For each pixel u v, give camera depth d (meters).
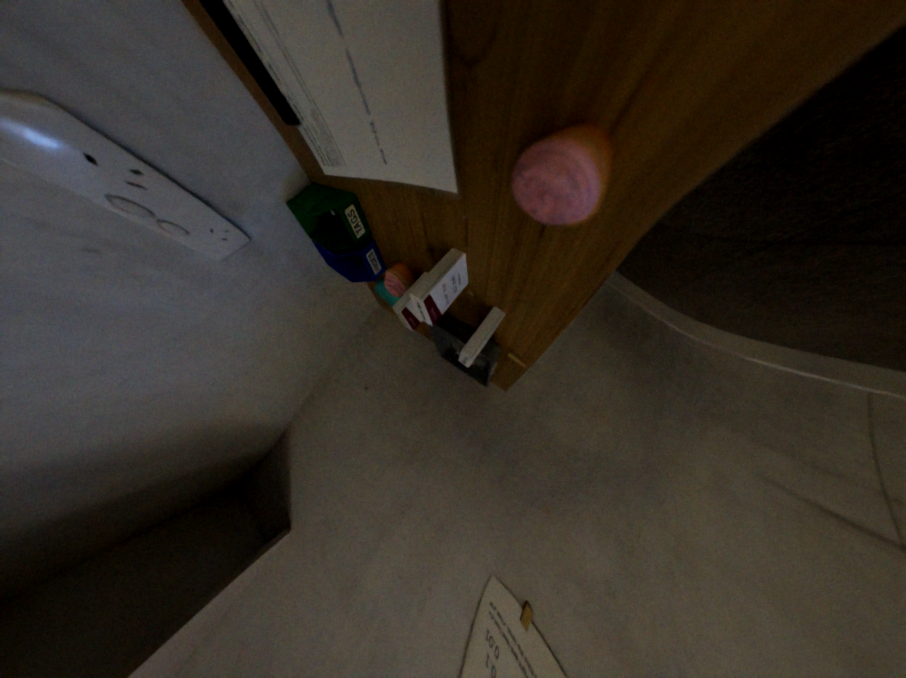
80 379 0.327
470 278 0.347
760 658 0.514
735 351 0.743
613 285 0.880
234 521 0.592
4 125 0.239
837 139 0.480
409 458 0.689
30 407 0.326
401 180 0.243
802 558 0.564
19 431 0.336
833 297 0.625
